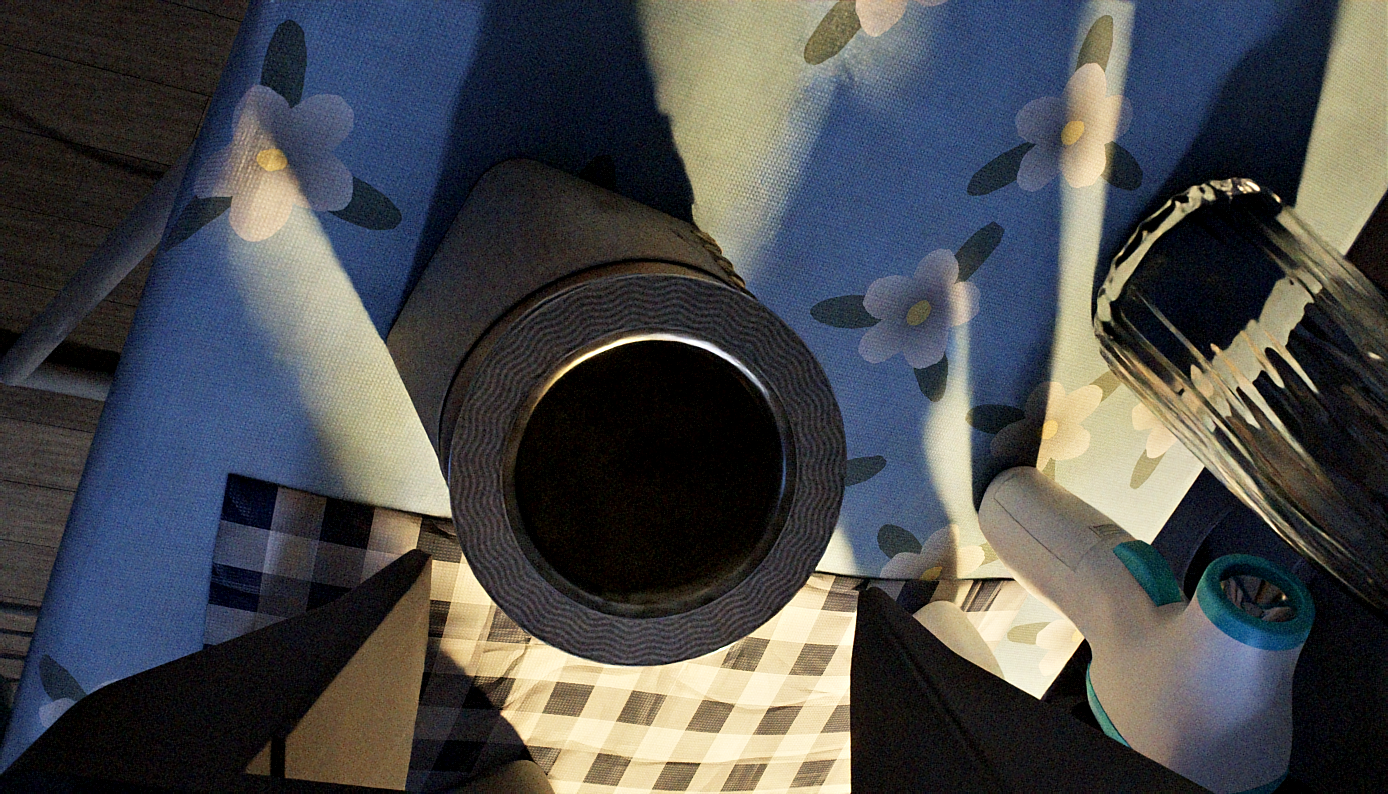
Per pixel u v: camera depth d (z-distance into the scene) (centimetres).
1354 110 52.2
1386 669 212.4
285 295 41.1
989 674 17.0
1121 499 59.3
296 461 44.3
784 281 47.1
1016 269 50.4
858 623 20.3
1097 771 14.3
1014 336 52.1
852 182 46.0
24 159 128.1
